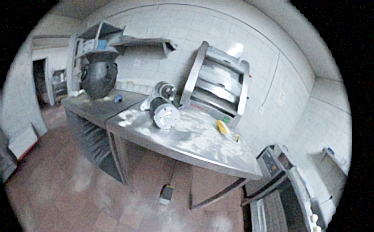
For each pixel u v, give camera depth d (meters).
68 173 0.562
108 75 0.349
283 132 0.747
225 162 0.302
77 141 0.599
